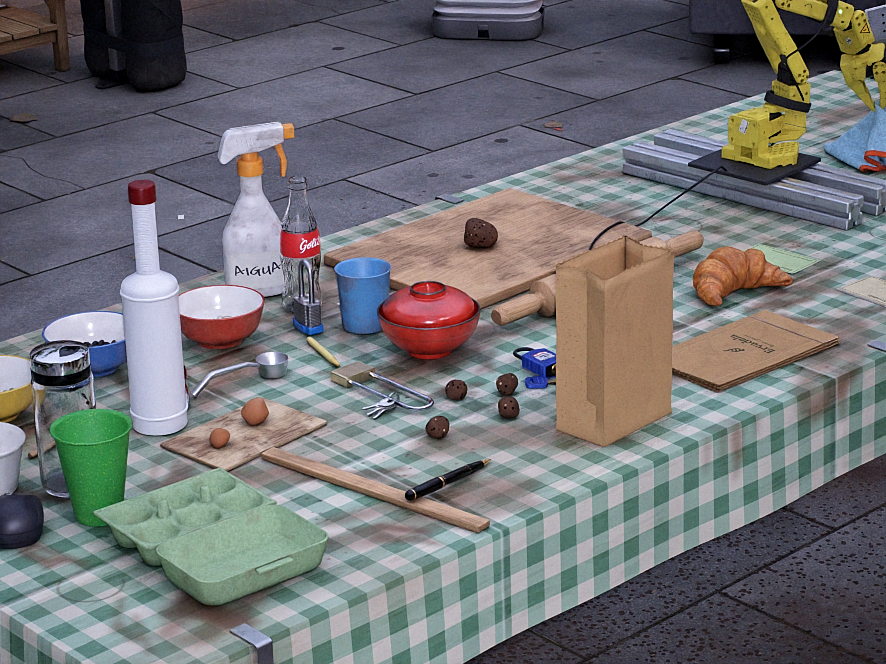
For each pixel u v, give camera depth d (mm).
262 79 6434
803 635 3559
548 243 3084
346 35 6839
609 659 3506
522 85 6321
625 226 3138
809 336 2788
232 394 2691
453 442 2557
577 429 2557
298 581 2271
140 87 6327
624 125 5967
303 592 2250
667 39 6719
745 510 2628
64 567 2309
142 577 2286
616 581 2507
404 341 2739
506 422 2602
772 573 3743
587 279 2493
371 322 2842
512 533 2371
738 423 2588
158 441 2577
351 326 2848
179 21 6314
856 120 3605
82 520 2388
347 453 2537
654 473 2506
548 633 3583
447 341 2735
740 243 3113
